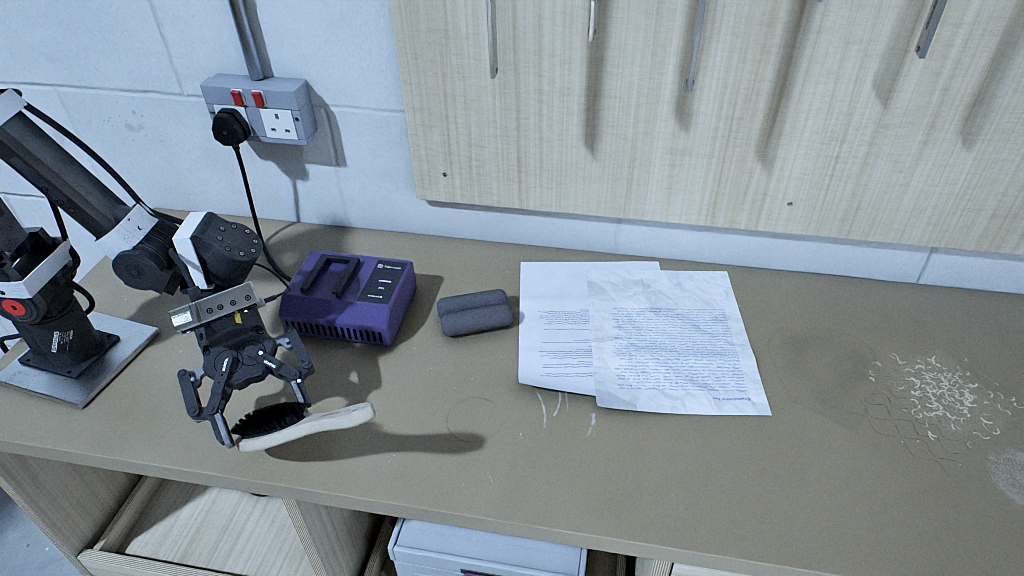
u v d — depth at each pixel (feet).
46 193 2.401
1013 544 2.342
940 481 2.531
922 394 2.839
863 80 2.721
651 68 2.848
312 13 3.027
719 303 3.269
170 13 3.155
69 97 3.580
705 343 3.072
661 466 2.601
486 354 3.054
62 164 2.404
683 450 2.653
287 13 3.049
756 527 2.407
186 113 3.509
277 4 3.030
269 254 3.594
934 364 2.961
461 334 3.151
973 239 3.088
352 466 2.626
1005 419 2.736
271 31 3.121
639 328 3.150
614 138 3.089
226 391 2.626
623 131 3.058
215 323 2.523
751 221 3.240
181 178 3.805
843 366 2.962
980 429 2.702
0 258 2.622
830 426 2.726
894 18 2.553
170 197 3.915
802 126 2.891
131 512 3.846
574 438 2.705
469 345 3.098
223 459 2.661
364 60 3.130
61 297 2.855
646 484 2.544
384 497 2.523
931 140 2.828
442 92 3.097
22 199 4.153
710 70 2.808
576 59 2.882
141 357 3.079
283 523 3.867
